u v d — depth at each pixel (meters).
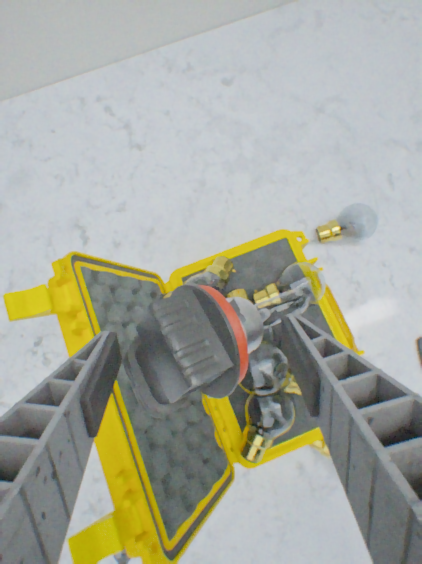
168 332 0.087
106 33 0.490
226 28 0.547
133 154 0.497
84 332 0.236
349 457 0.068
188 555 0.380
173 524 0.226
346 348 0.088
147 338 0.095
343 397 0.070
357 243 0.461
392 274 0.451
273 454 0.340
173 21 0.512
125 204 0.479
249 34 0.544
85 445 0.083
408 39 0.537
